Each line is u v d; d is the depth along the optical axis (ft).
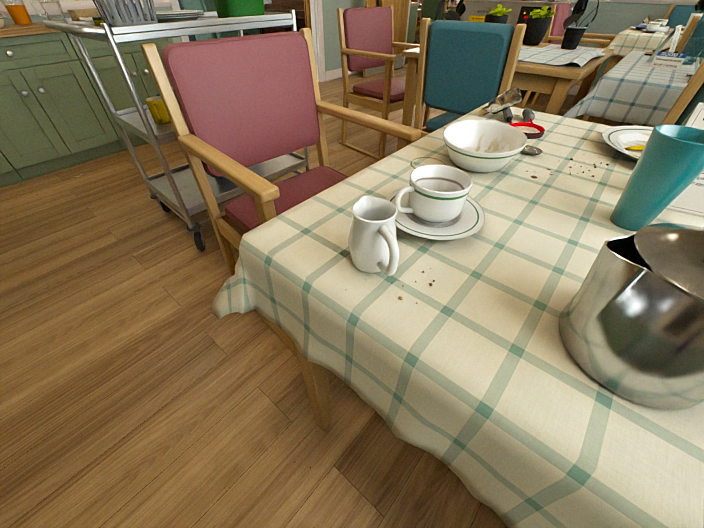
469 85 4.425
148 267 4.854
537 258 1.283
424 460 2.860
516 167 1.921
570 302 0.981
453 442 1.029
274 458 2.880
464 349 0.966
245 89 3.026
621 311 0.772
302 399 3.294
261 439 3.003
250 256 1.396
